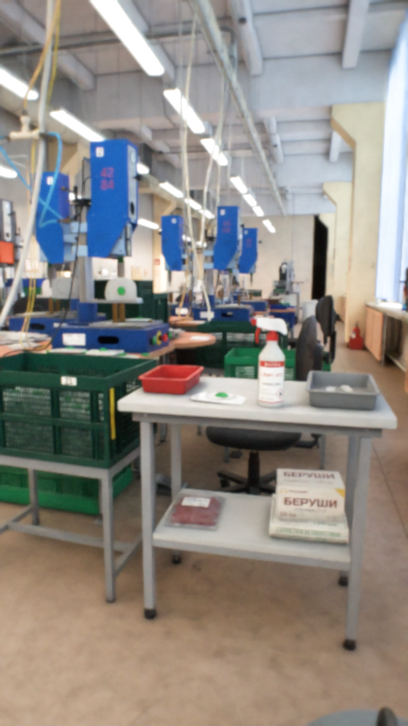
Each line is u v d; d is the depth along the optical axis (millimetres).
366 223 7613
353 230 7673
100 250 2194
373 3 5971
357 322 7699
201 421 1339
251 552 1369
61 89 8406
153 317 3406
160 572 1723
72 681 1231
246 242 5452
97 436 1464
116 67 7930
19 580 1661
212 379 1666
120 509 2208
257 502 1640
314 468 2721
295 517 1427
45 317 2813
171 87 4512
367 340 7494
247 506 1610
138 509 2210
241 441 1978
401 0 5887
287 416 1240
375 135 7378
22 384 1508
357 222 7641
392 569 1743
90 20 6456
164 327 2349
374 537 1970
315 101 7534
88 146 8820
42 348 2275
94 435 1471
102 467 1470
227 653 1338
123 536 1970
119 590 1617
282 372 1287
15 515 1930
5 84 4281
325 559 1323
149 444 1383
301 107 7611
